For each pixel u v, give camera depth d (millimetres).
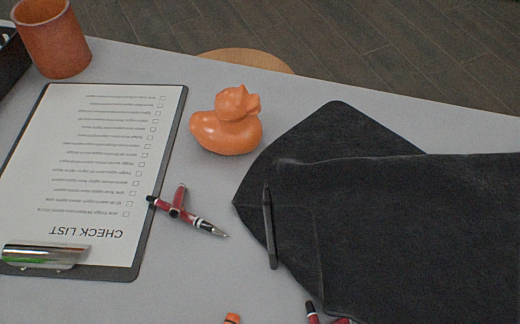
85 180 653
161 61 799
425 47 1994
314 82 746
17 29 732
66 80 786
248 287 550
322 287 527
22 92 775
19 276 577
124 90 755
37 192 645
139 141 689
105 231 602
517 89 1818
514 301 517
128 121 714
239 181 641
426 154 626
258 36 2108
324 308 522
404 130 676
